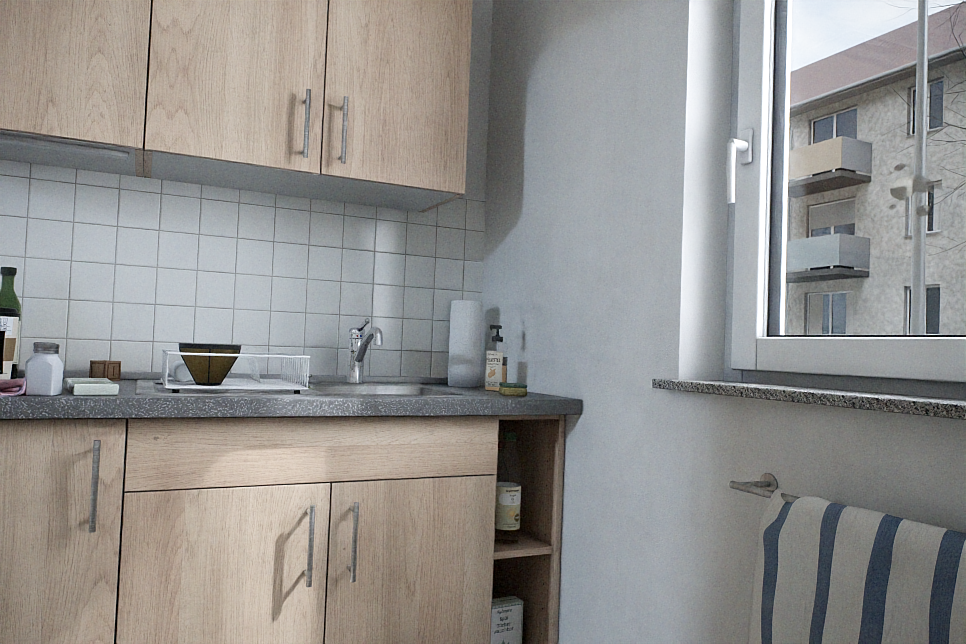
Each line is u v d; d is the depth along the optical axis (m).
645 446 1.554
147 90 1.637
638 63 1.644
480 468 1.695
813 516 1.056
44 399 1.275
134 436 1.373
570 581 1.791
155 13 1.629
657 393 1.527
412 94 1.901
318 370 2.103
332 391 1.970
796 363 1.326
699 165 1.503
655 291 1.549
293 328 2.073
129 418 1.370
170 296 1.930
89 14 1.570
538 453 1.920
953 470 0.967
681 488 1.445
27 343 1.784
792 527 1.082
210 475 1.432
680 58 1.513
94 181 1.854
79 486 1.331
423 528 1.630
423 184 1.911
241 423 1.459
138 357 1.894
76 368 1.830
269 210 2.048
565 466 1.838
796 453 1.198
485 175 2.361
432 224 2.268
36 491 1.301
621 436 1.633
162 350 1.737
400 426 1.609
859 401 1.049
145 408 1.347
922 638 0.902
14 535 1.285
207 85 1.676
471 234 2.328
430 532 1.637
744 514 1.293
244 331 2.013
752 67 1.460
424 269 2.254
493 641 1.853
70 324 1.826
